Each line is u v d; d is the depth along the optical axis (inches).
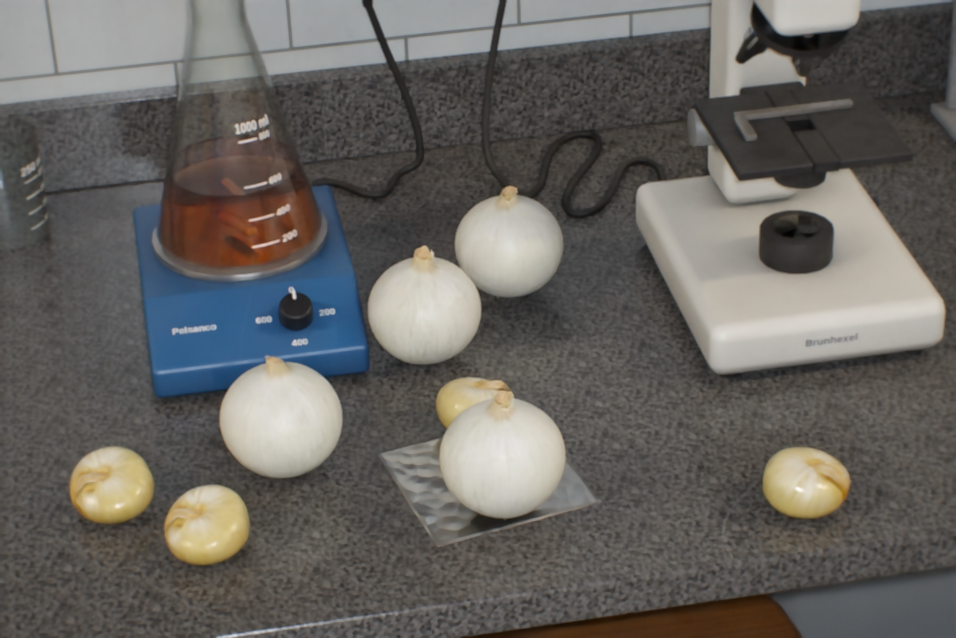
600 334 67.33
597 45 77.40
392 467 61.77
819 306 64.51
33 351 67.59
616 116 78.68
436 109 77.27
